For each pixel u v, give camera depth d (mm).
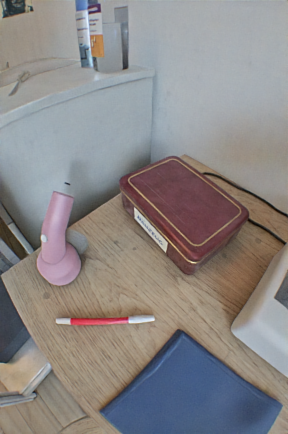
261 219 397
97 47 363
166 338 259
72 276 299
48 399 666
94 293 302
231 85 356
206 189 352
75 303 290
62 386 715
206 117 448
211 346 249
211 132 462
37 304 285
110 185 604
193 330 266
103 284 312
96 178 546
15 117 297
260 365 224
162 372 223
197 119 470
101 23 316
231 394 198
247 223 391
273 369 217
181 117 502
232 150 447
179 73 425
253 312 208
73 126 404
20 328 668
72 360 235
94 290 305
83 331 263
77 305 288
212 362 229
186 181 365
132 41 451
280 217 401
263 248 352
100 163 525
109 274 324
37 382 621
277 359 191
